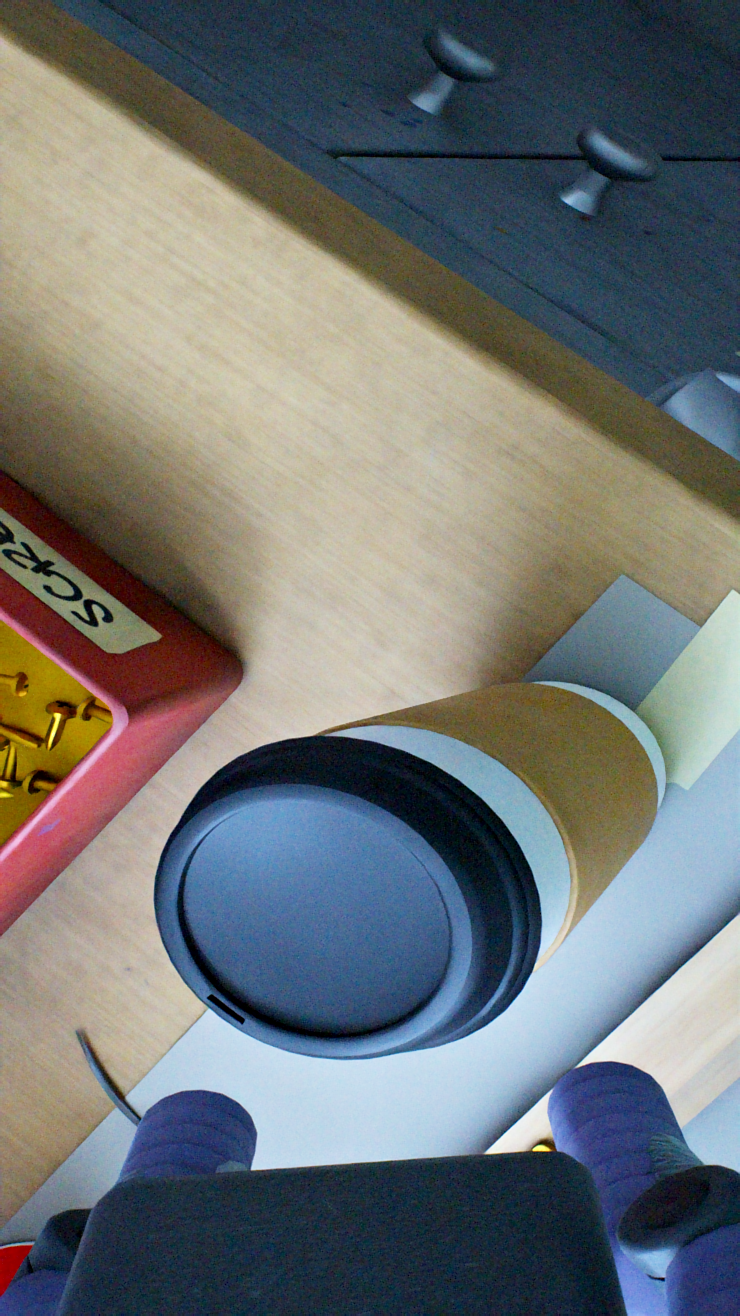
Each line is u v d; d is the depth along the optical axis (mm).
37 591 445
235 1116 253
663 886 439
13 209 463
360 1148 490
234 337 448
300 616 460
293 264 438
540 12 1031
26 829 445
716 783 428
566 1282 122
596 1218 132
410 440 437
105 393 466
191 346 453
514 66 885
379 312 433
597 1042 456
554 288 625
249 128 611
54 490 478
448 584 442
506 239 646
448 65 724
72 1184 530
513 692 407
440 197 650
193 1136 242
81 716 478
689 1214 204
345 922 347
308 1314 120
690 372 619
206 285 448
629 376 586
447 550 440
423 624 447
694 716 426
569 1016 457
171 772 485
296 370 444
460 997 340
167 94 471
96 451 471
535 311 595
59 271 462
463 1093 474
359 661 456
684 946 441
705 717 425
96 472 472
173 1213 135
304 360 443
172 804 487
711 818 430
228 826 352
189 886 358
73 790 441
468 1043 470
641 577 424
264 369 447
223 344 450
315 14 781
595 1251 126
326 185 600
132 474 468
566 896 363
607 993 451
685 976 428
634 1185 219
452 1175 137
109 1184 525
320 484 449
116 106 447
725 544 414
